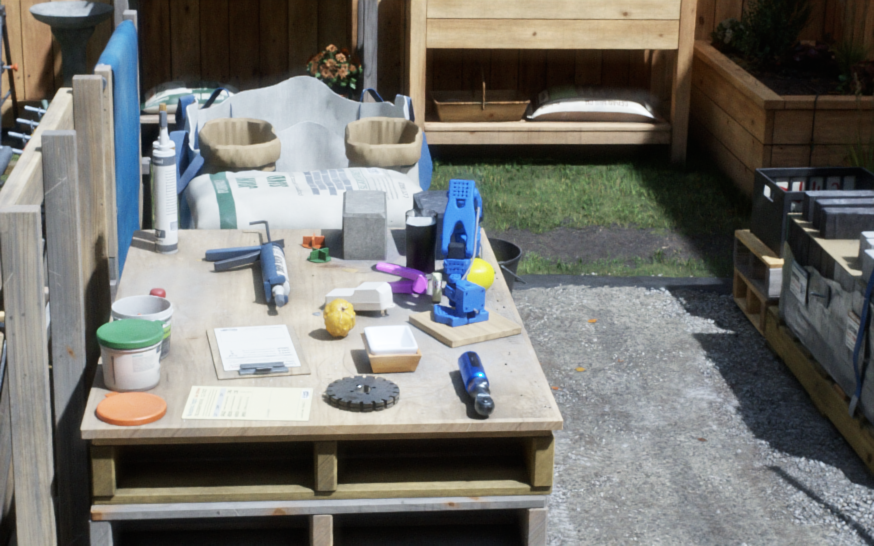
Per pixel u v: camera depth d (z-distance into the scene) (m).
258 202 3.953
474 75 7.682
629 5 7.349
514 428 2.796
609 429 4.758
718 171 7.424
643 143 7.555
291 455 2.995
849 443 4.650
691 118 7.981
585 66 8.051
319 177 4.156
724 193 7.144
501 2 7.290
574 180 7.354
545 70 8.064
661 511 4.265
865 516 4.260
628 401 4.958
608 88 7.734
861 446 4.555
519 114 7.544
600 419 4.824
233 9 7.811
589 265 6.194
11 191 2.901
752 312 5.670
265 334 3.141
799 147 6.835
